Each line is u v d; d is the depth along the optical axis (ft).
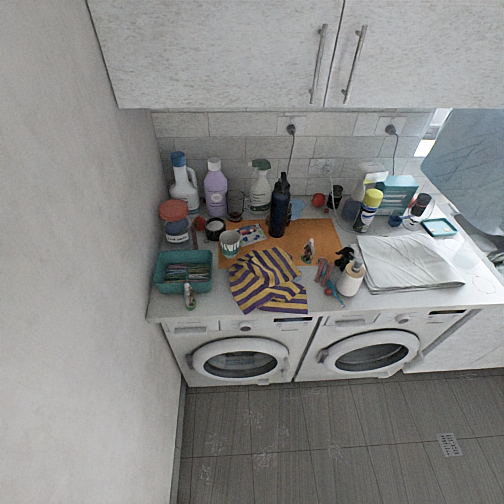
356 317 3.531
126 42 2.088
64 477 1.548
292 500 4.228
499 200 3.022
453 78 2.395
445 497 4.268
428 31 2.138
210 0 1.939
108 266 2.206
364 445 4.723
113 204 2.331
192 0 1.934
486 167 3.223
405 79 2.383
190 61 2.204
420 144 4.427
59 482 1.502
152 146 3.558
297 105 2.500
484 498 4.256
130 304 2.655
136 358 2.765
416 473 4.470
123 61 2.177
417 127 3.837
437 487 4.351
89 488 1.804
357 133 3.860
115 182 2.382
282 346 3.988
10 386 1.198
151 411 3.187
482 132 3.245
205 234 3.887
